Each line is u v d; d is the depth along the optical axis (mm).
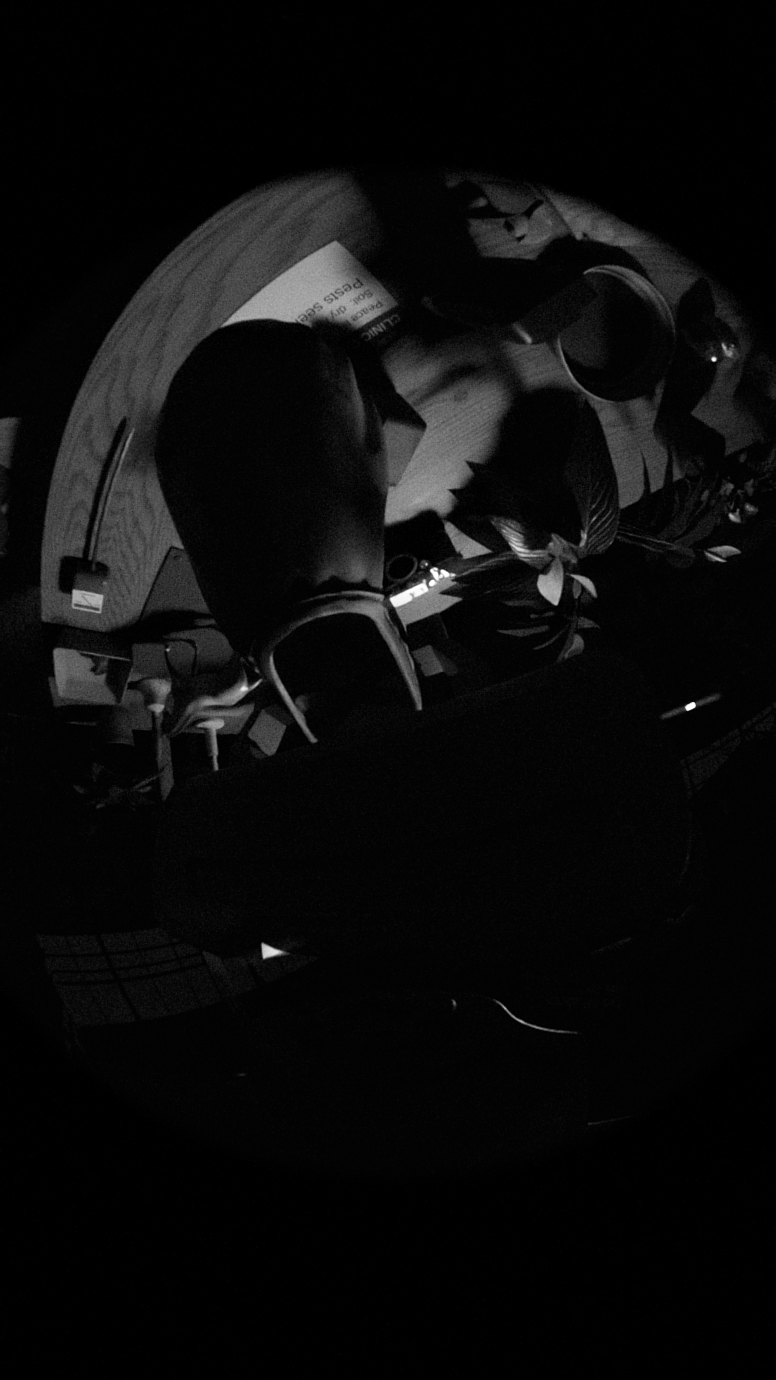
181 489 59
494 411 247
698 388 156
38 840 2224
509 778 71
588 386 200
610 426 261
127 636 387
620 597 2432
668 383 171
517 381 211
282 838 85
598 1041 1910
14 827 1874
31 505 186
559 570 204
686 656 4917
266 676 103
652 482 362
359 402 62
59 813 2521
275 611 83
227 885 85
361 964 5517
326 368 52
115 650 359
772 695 6132
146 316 61
